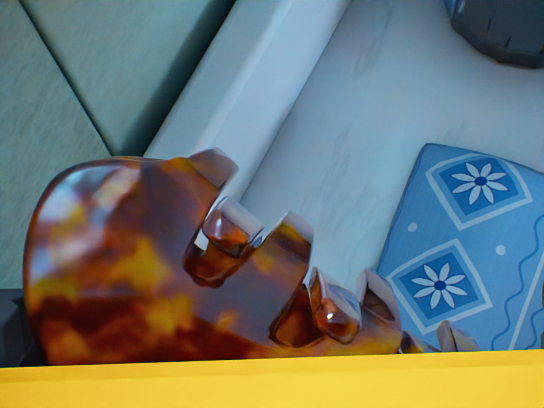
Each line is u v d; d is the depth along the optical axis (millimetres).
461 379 68
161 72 329
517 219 361
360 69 411
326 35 406
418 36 415
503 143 393
